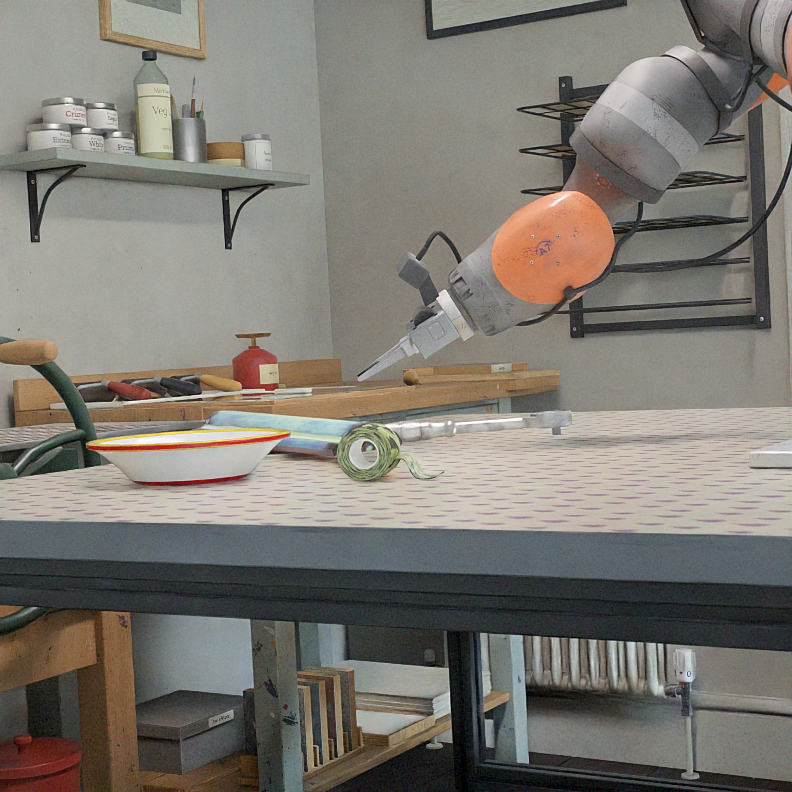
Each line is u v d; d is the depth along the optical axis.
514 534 1.089
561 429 2.158
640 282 3.353
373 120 3.693
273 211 3.602
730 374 3.258
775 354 3.203
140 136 3.083
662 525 1.072
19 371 2.900
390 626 1.159
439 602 1.147
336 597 1.194
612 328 3.374
